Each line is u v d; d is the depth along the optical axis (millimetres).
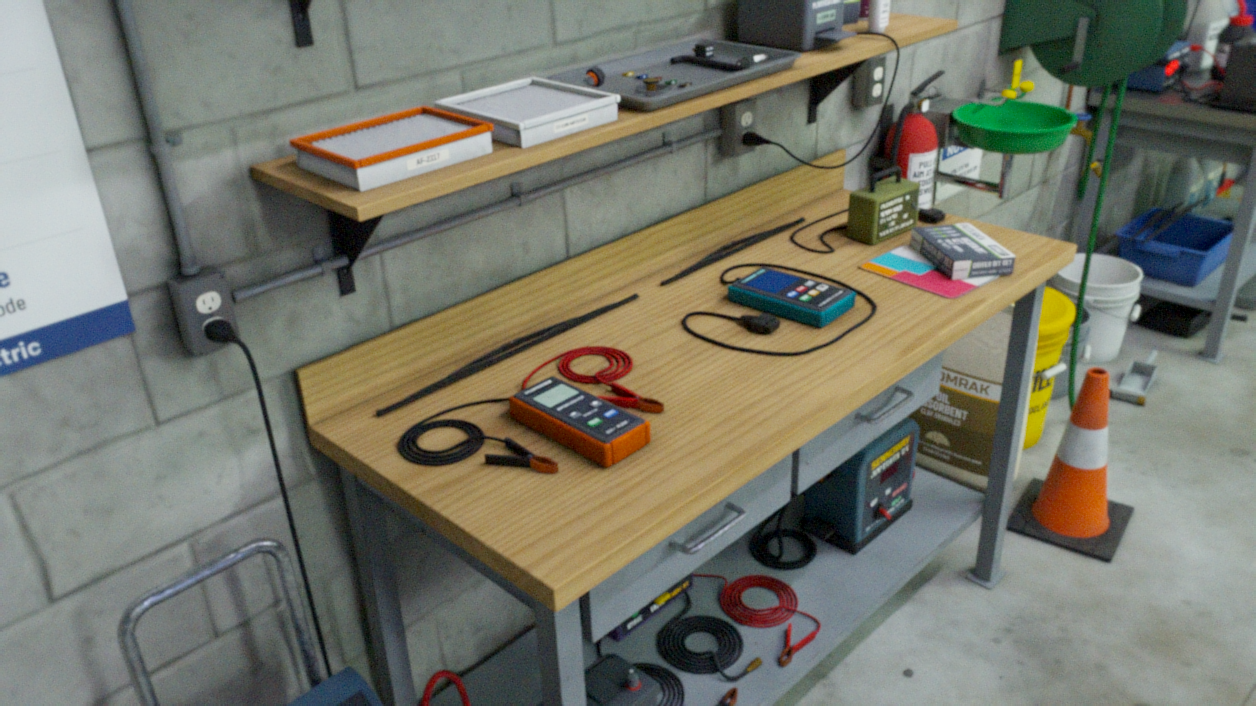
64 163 1338
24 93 1283
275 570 1771
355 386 1740
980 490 3002
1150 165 4256
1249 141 3310
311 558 1817
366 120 1550
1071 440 2723
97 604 1560
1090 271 3733
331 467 1791
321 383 1691
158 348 1506
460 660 2176
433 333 1825
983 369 2845
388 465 1591
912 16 2318
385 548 1819
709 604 2294
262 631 1790
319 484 1781
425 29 1657
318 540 1816
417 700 2120
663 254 2204
